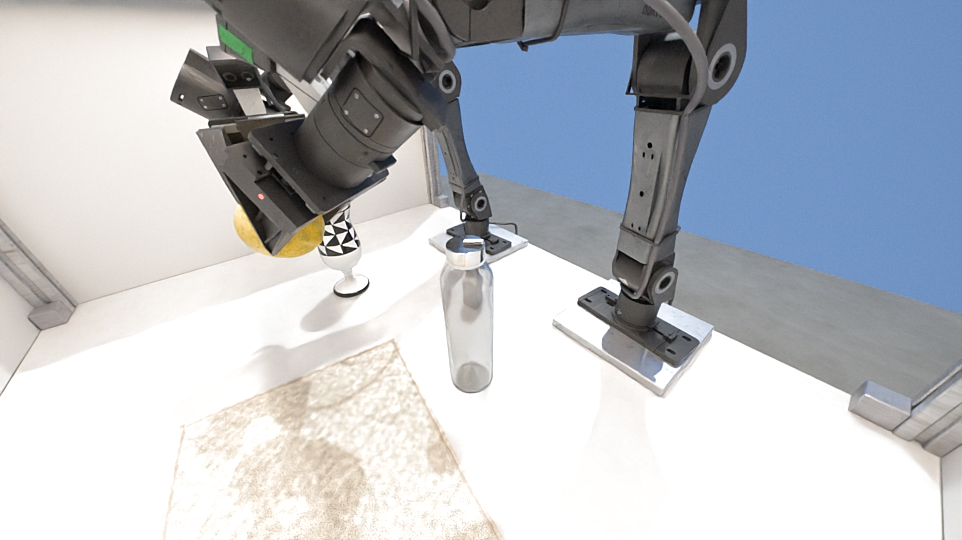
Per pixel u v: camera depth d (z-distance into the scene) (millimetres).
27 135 529
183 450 378
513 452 370
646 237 402
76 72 535
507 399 431
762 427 384
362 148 221
